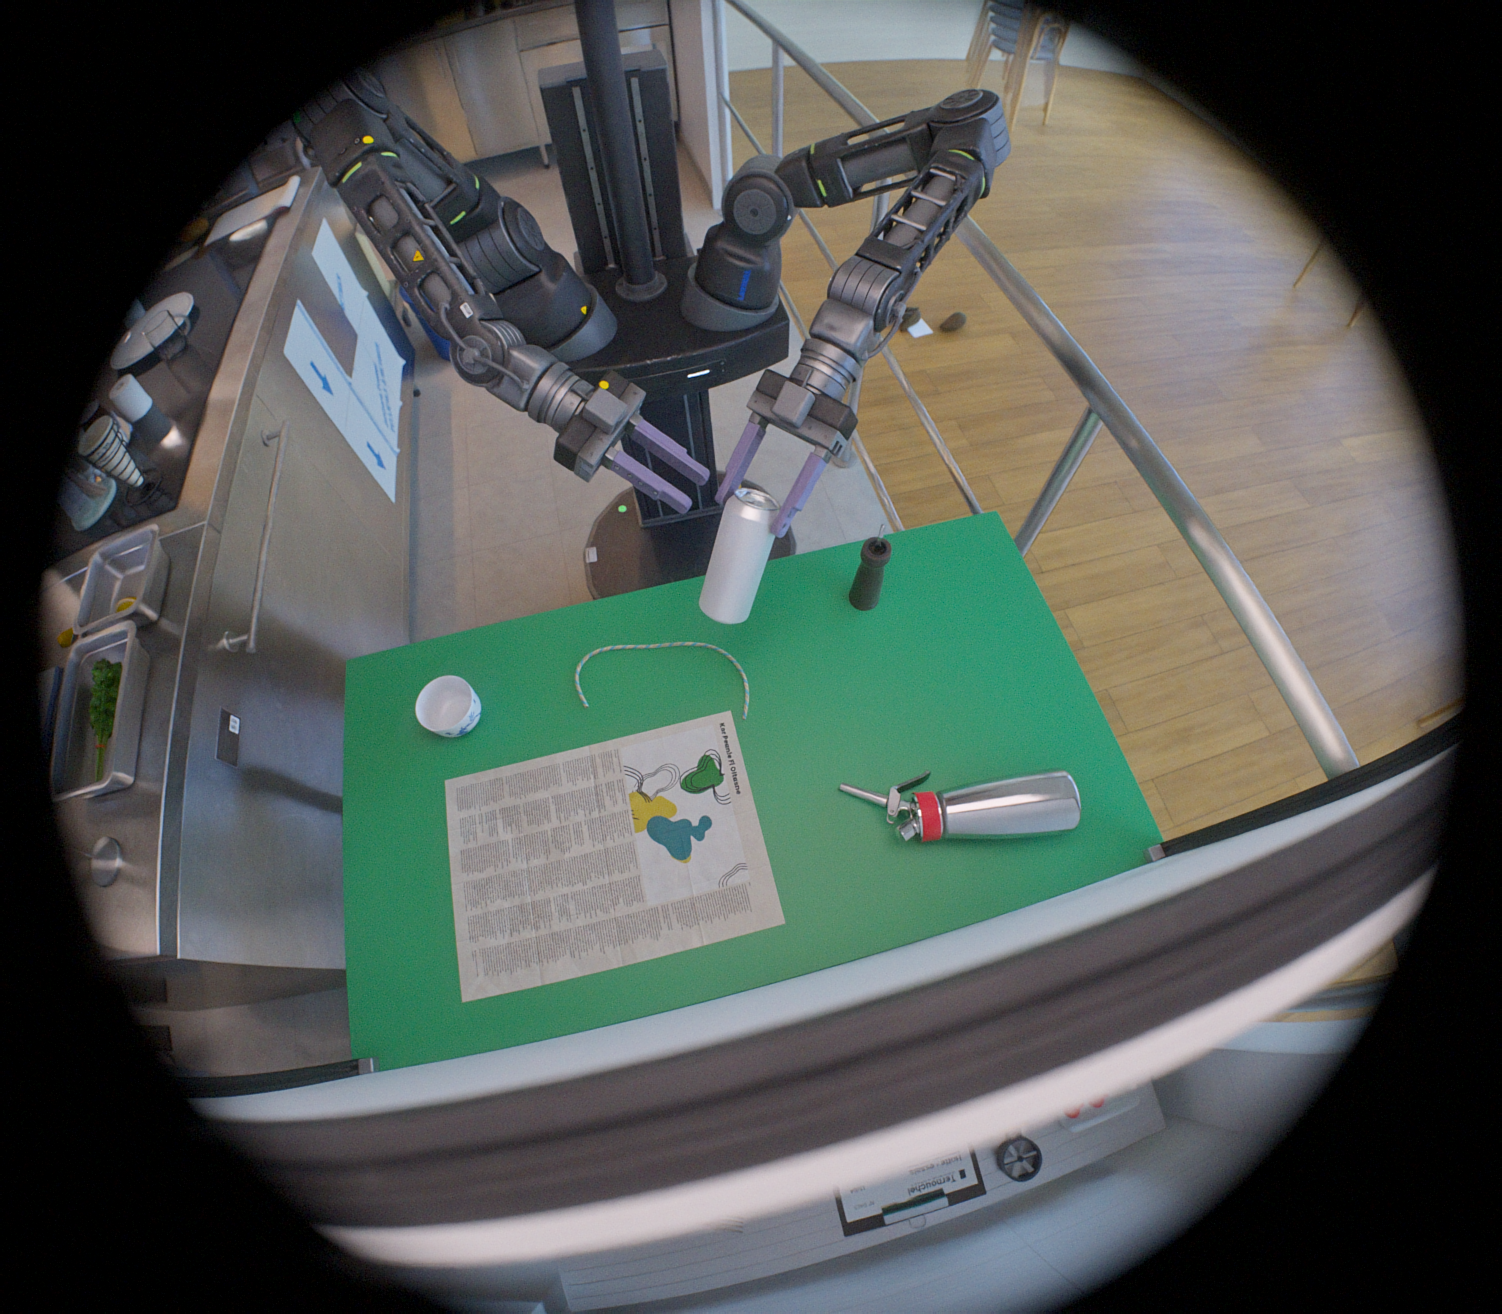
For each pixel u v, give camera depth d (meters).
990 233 2.791
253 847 0.903
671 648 0.945
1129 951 0.103
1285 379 2.351
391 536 1.729
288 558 1.190
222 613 0.957
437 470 2.179
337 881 1.102
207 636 0.909
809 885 0.791
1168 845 0.766
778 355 1.044
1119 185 3.068
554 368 0.632
